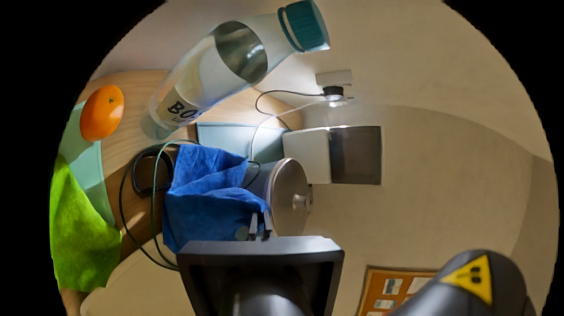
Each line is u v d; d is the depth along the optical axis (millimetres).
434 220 581
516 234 307
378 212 680
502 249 401
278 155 451
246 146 317
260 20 75
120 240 96
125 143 88
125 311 81
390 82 266
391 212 656
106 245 74
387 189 621
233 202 150
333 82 261
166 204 137
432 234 610
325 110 568
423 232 627
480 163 368
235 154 265
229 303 61
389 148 545
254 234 100
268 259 79
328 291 97
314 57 190
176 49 67
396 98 378
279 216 280
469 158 393
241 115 284
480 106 163
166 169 160
